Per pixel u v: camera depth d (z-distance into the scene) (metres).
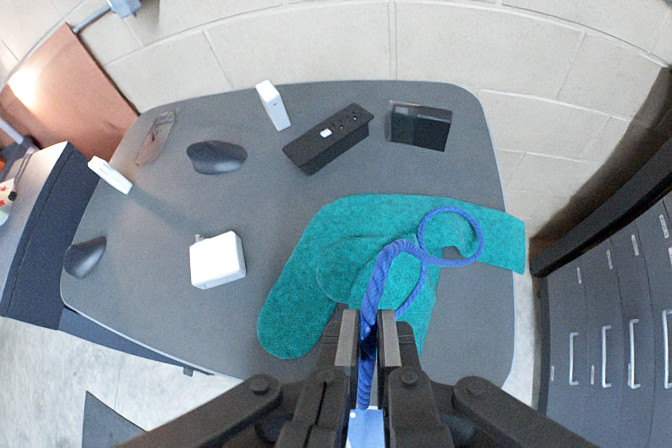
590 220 0.661
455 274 0.332
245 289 0.369
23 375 1.188
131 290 0.397
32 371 1.201
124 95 0.666
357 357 0.089
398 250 0.131
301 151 0.409
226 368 0.322
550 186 0.776
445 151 0.417
